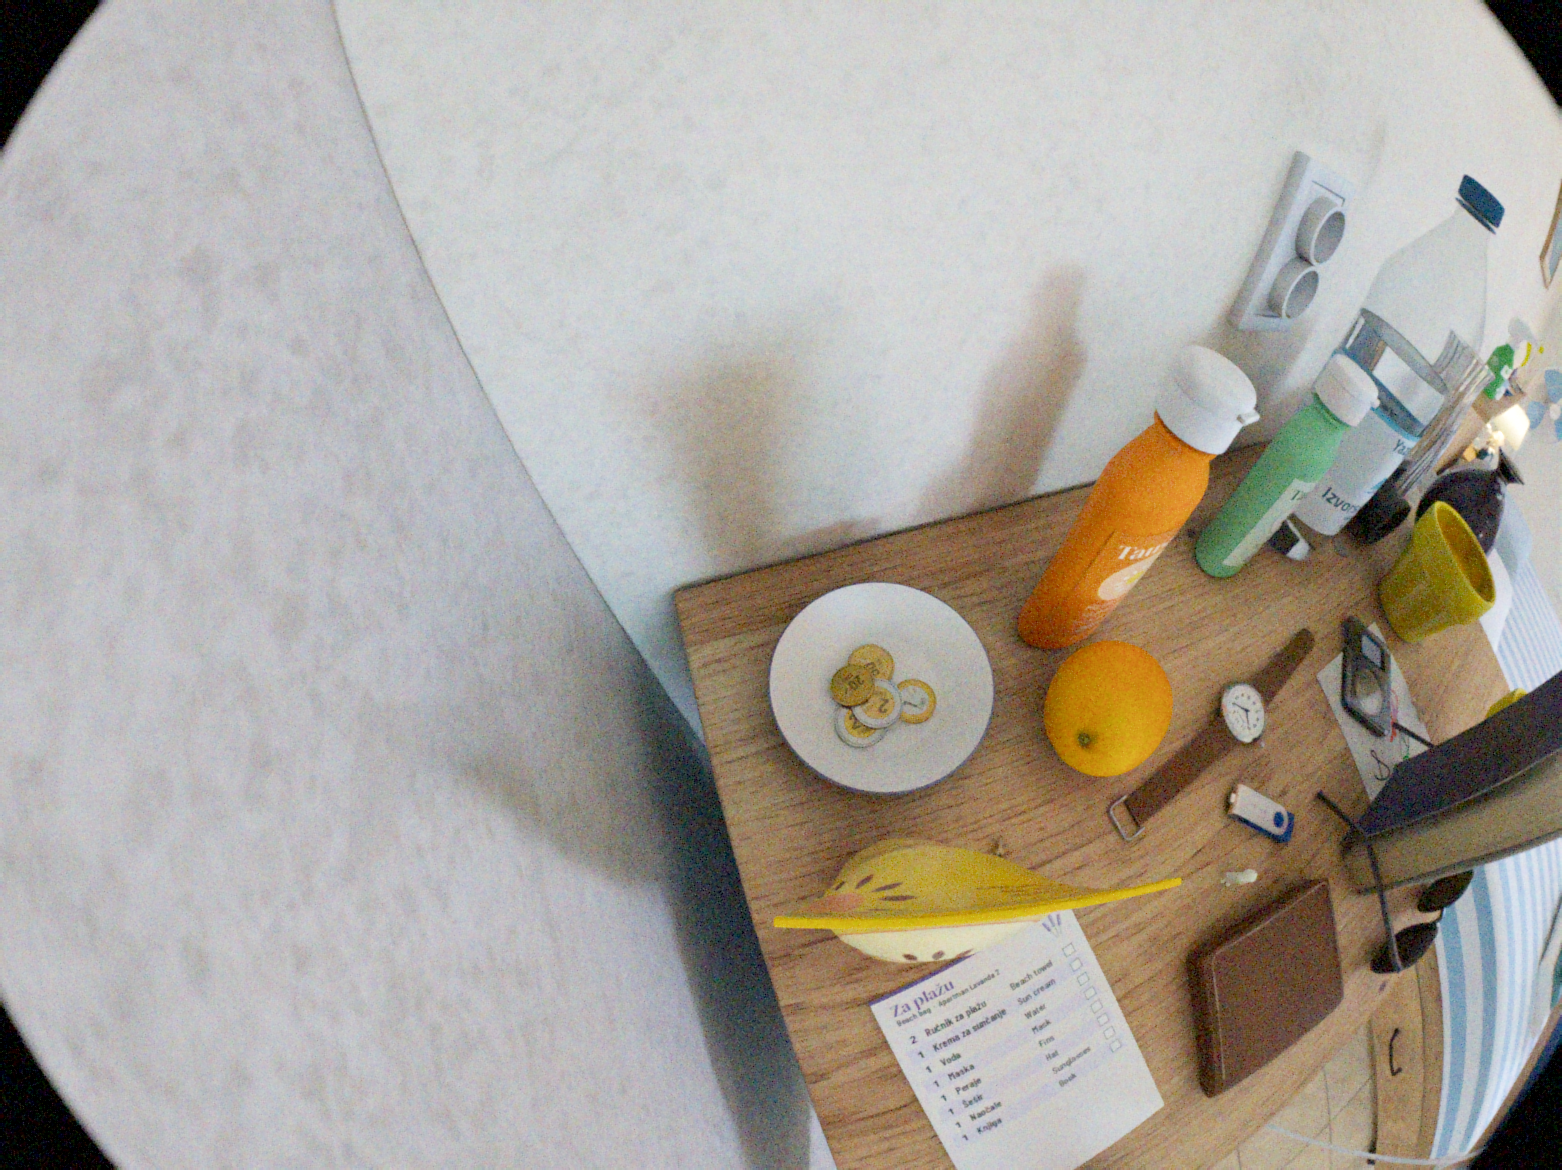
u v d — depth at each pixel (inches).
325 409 2.98
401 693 3.48
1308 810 7.99
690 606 11.81
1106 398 10.72
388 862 2.60
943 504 12.54
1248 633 10.66
